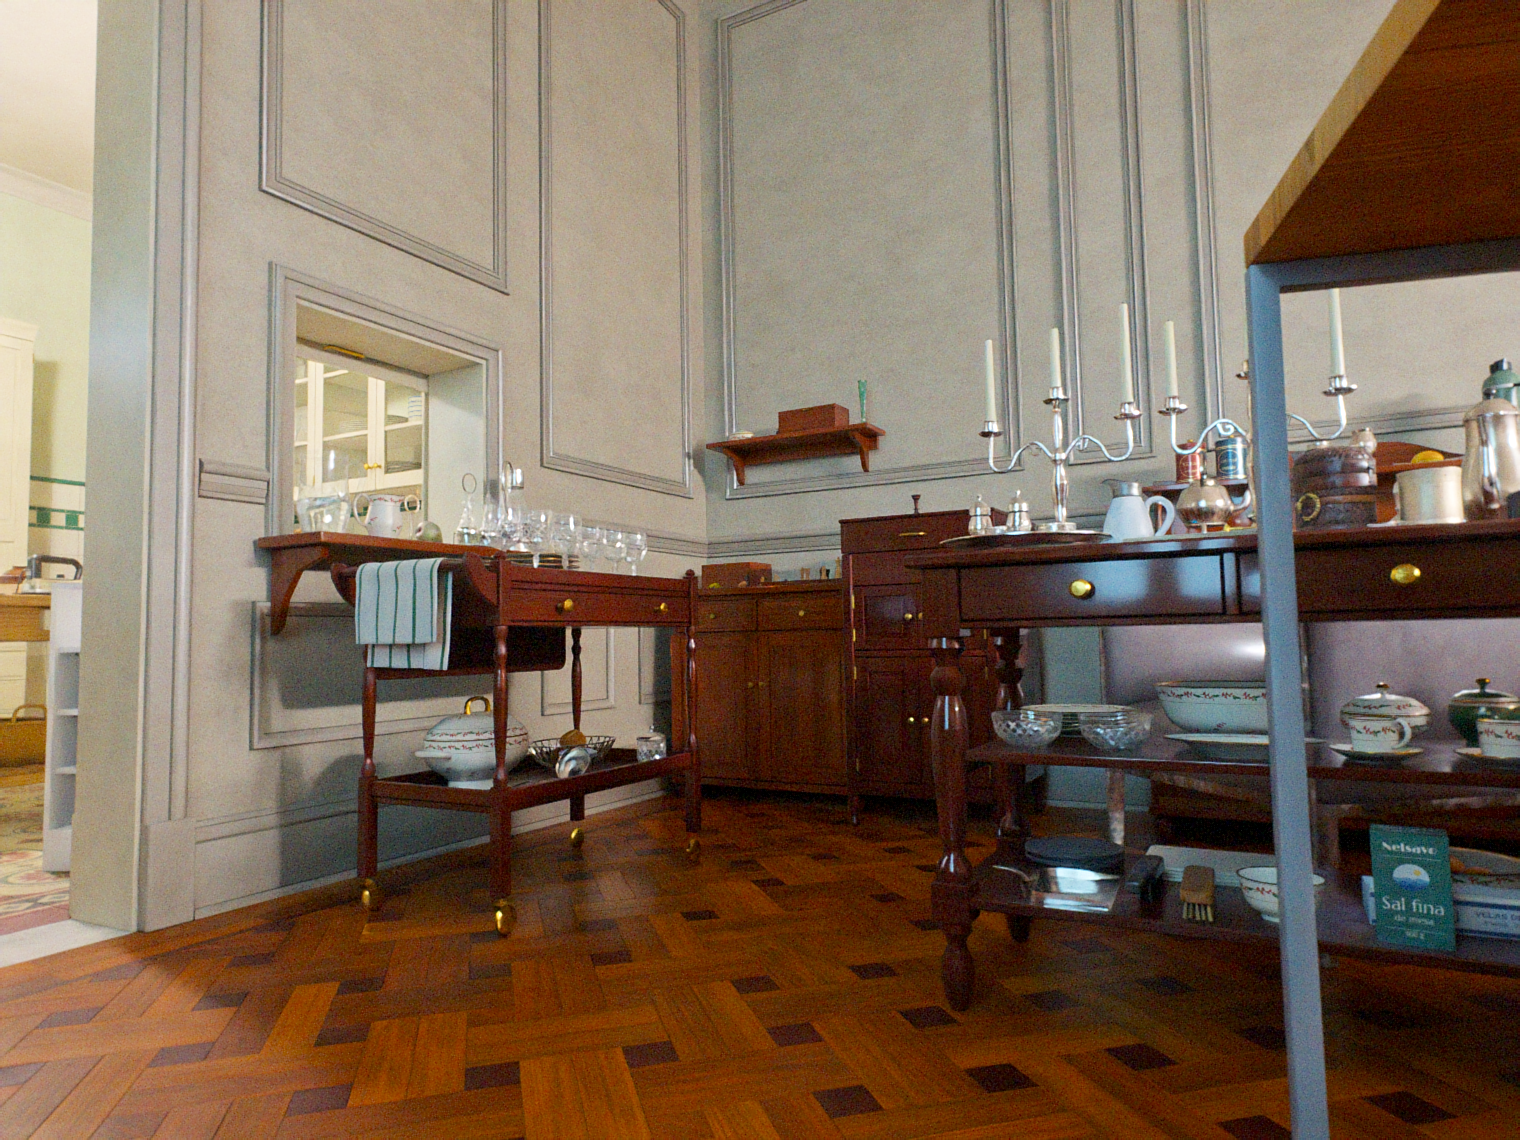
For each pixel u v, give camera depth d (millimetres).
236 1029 1590
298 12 2634
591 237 3704
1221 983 1715
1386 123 633
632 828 3210
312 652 2569
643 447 3933
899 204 3943
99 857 2224
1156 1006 1614
